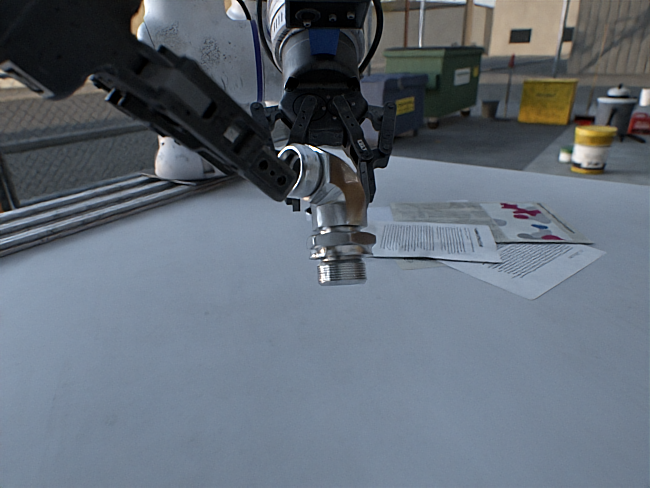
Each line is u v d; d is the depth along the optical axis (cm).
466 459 33.3
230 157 22.4
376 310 52.5
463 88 668.7
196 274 62.0
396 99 519.0
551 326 48.8
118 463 33.7
